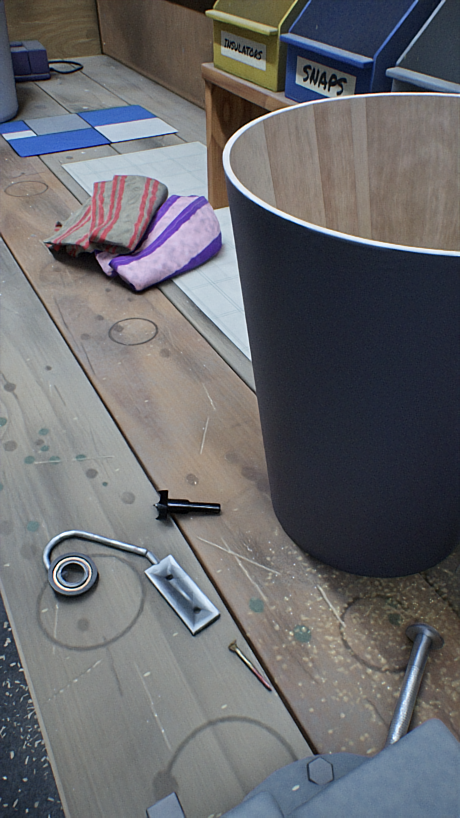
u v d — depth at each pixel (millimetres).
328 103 407
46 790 1154
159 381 634
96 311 737
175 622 428
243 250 326
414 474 354
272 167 401
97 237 757
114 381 634
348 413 332
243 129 365
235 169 354
